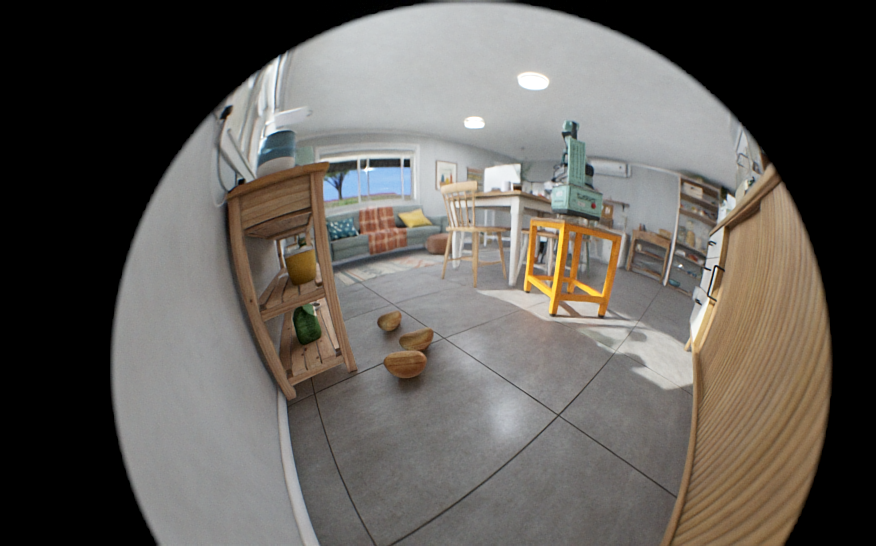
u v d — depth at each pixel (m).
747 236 0.183
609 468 0.481
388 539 0.351
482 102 1.563
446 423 0.621
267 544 0.156
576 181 0.875
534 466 0.508
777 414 0.064
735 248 0.293
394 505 0.418
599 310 1.277
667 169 1.889
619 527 0.347
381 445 0.548
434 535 0.370
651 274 3.389
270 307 0.486
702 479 0.196
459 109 1.777
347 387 0.727
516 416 0.644
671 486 0.393
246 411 0.314
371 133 2.105
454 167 3.419
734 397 0.200
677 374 0.808
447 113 1.891
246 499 0.176
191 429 0.111
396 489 0.451
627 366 0.856
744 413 0.150
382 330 1.076
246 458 0.238
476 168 3.711
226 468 0.163
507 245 4.407
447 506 0.426
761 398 0.111
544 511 0.411
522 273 2.127
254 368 0.442
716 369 0.369
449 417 0.639
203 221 0.138
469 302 1.385
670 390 0.717
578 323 1.190
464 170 3.591
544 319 1.207
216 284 0.251
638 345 1.019
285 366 0.654
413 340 0.842
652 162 1.963
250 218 0.315
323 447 0.519
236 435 0.236
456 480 0.480
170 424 0.068
